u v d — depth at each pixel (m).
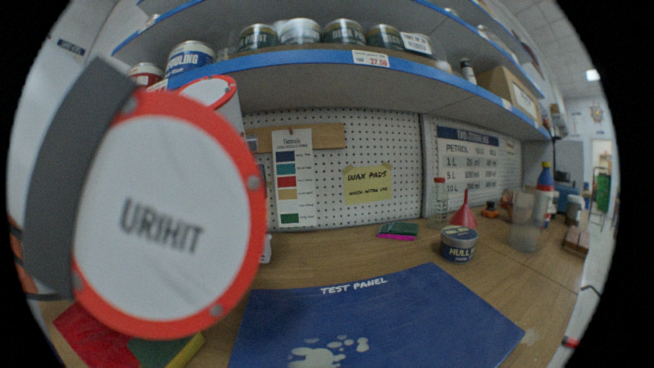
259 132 0.504
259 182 0.064
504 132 0.531
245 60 0.238
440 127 0.550
